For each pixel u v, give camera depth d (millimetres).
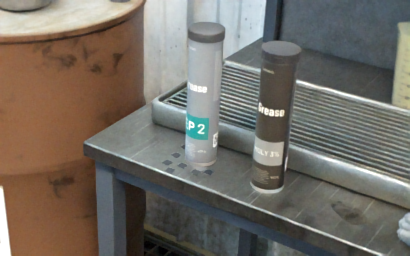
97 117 1490
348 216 1064
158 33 1950
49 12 1487
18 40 1323
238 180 1146
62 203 1540
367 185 1103
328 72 1538
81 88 1432
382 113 1283
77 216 1575
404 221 1007
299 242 1091
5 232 1549
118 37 1454
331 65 1572
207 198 1129
